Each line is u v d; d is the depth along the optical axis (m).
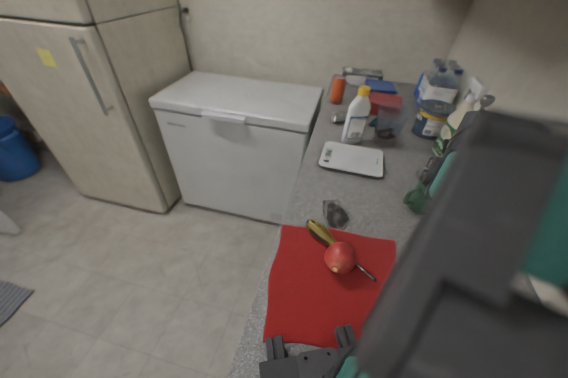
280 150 1.407
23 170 2.107
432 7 1.307
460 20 1.313
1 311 1.365
